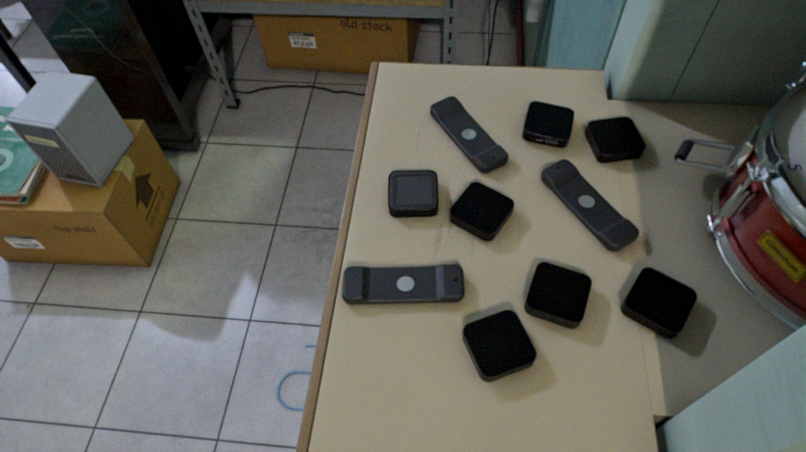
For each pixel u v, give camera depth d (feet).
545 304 1.801
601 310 1.840
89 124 4.225
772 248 1.712
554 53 3.981
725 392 1.310
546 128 2.222
